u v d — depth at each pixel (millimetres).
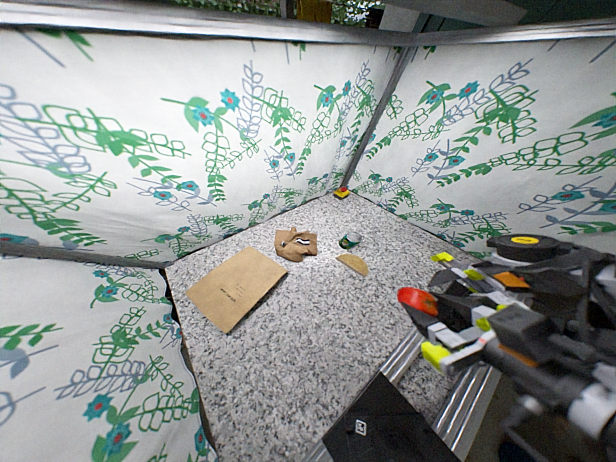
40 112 172
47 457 165
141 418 239
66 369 215
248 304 399
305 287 485
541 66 258
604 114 245
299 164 500
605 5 303
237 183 411
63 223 273
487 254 525
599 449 685
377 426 277
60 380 205
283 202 655
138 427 230
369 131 527
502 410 763
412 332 395
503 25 247
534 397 122
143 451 217
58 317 246
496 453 679
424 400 323
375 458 254
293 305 449
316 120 392
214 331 407
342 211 728
